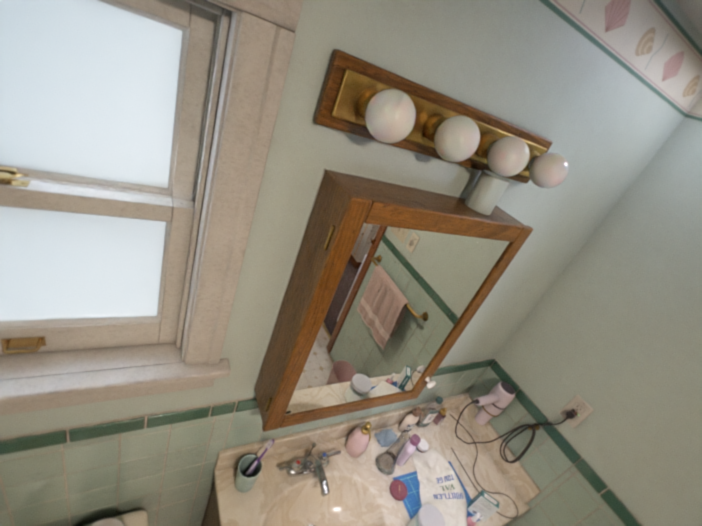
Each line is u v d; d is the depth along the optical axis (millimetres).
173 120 617
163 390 817
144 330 784
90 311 718
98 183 618
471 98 710
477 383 1661
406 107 511
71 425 783
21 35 482
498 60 684
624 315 1182
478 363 1529
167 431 924
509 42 670
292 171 642
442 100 659
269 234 702
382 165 717
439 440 1539
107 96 559
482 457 1545
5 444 724
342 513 1267
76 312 707
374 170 716
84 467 873
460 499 1304
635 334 1154
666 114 1027
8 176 531
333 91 565
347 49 557
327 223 641
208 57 572
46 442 767
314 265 680
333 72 548
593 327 1260
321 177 671
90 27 505
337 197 613
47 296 664
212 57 569
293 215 699
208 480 1166
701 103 1042
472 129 591
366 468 1315
